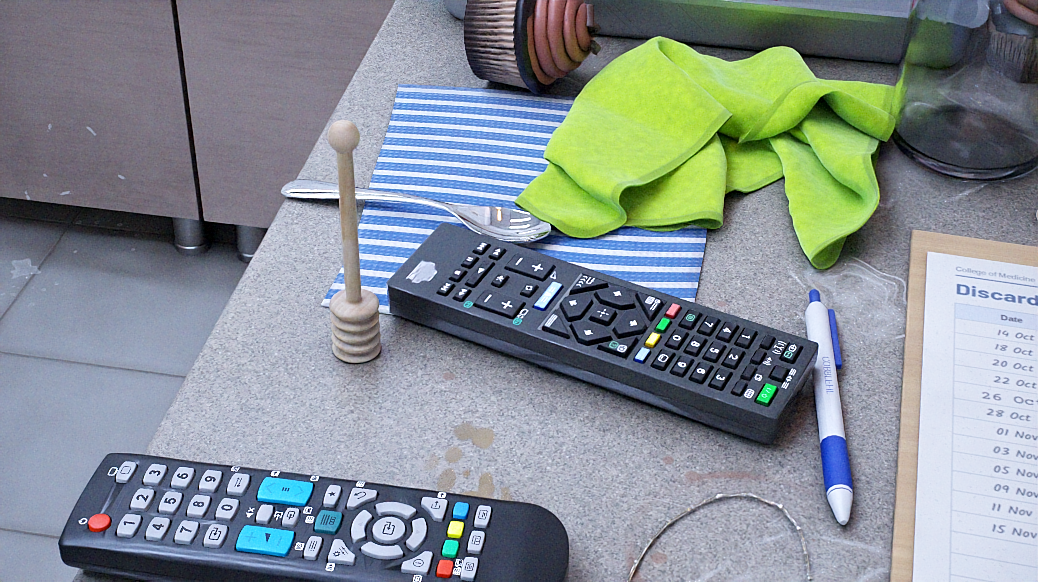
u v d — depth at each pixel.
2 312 2.100
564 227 0.710
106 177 2.105
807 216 0.721
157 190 2.103
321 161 0.767
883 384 0.635
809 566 0.553
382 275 0.688
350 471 0.589
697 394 0.601
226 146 2.038
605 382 0.621
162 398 1.962
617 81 0.792
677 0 0.844
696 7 0.850
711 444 0.605
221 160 2.053
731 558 0.556
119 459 0.564
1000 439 0.602
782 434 0.610
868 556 0.558
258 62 1.953
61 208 2.304
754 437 0.600
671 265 0.698
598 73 0.809
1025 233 0.725
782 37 0.853
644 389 0.613
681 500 0.579
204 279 2.167
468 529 0.536
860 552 0.559
